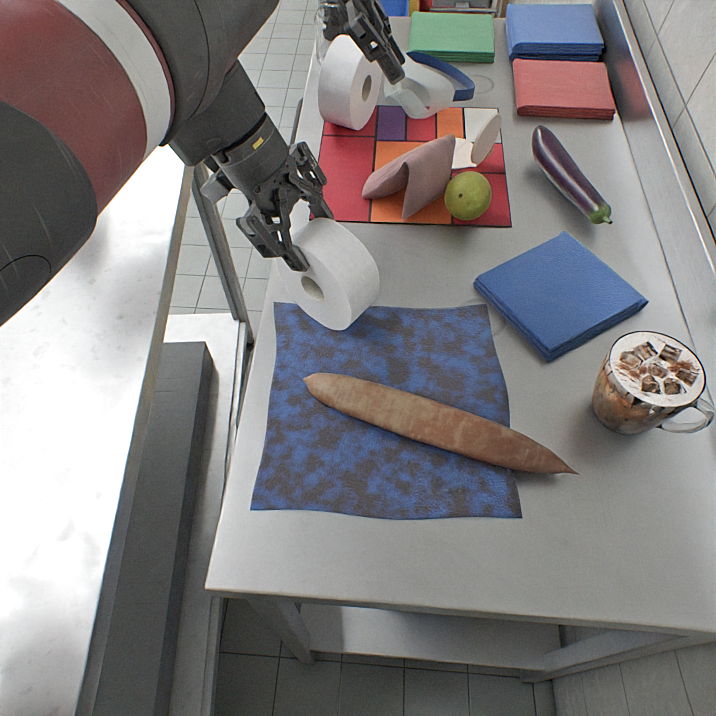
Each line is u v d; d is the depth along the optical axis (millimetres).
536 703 1283
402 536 603
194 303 1950
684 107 856
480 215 874
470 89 994
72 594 672
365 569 585
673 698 811
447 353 733
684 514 612
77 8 222
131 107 237
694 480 633
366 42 653
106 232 1011
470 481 635
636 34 1043
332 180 926
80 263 970
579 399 693
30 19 206
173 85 266
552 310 744
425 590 573
